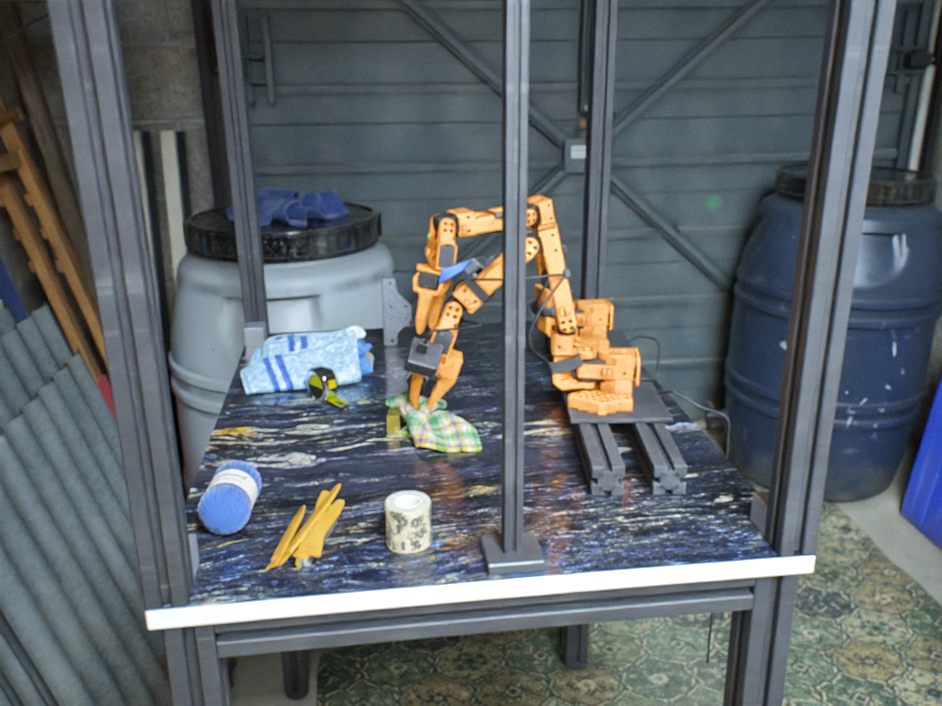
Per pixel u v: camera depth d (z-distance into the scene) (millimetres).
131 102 2627
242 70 1477
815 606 2183
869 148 789
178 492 839
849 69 763
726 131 2908
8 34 2313
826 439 886
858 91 780
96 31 676
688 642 2052
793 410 880
